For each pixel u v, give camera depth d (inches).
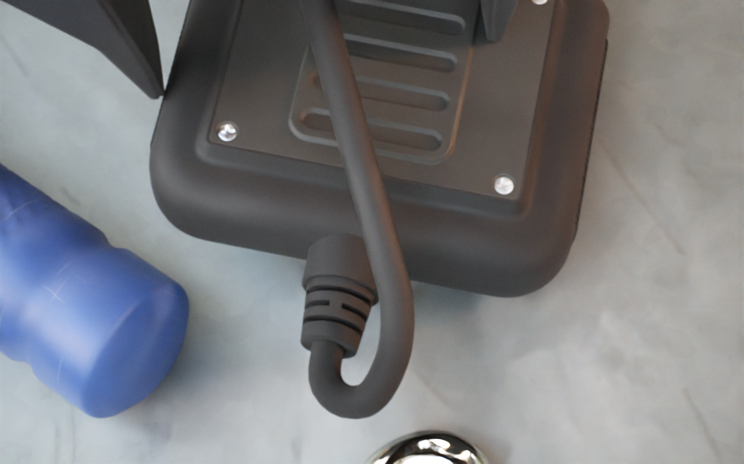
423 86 14.14
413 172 13.89
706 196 14.64
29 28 16.58
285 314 14.93
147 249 15.43
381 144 13.93
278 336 14.87
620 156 14.93
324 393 13.58
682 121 14.95
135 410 14.84
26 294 14.18
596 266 14.58
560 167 14.11
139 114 15.98
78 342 13.93
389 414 14.41
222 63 14.28
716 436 13.83
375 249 13.35
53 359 14.07
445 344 14.56
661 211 14.66
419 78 14.16
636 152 14.92
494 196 13.83
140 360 14.25
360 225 13.43
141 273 14.22
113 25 13.02
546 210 13.95
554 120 14.26
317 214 13.91
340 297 13.77
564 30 14.58
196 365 14.90
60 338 14.00
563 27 14.59
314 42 13.40
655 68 15.20
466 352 14.50
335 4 14.45
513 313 14.55
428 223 13.88
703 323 14.22
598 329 14.36
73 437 14.85
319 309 13.76
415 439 13.99
